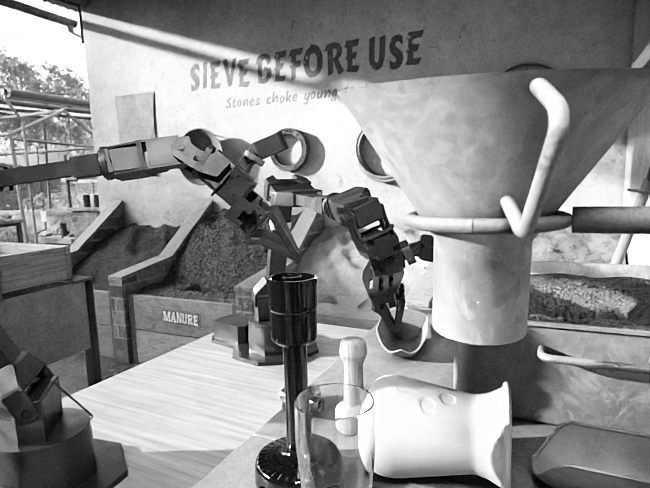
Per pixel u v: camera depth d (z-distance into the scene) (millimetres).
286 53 3342
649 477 503
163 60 3779
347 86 3195
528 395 646
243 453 597
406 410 503
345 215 733
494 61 2809
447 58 2913
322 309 2540
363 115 311
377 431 500
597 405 613
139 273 3107
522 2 2708
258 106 3490
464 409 500
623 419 603
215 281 3134
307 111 3337
